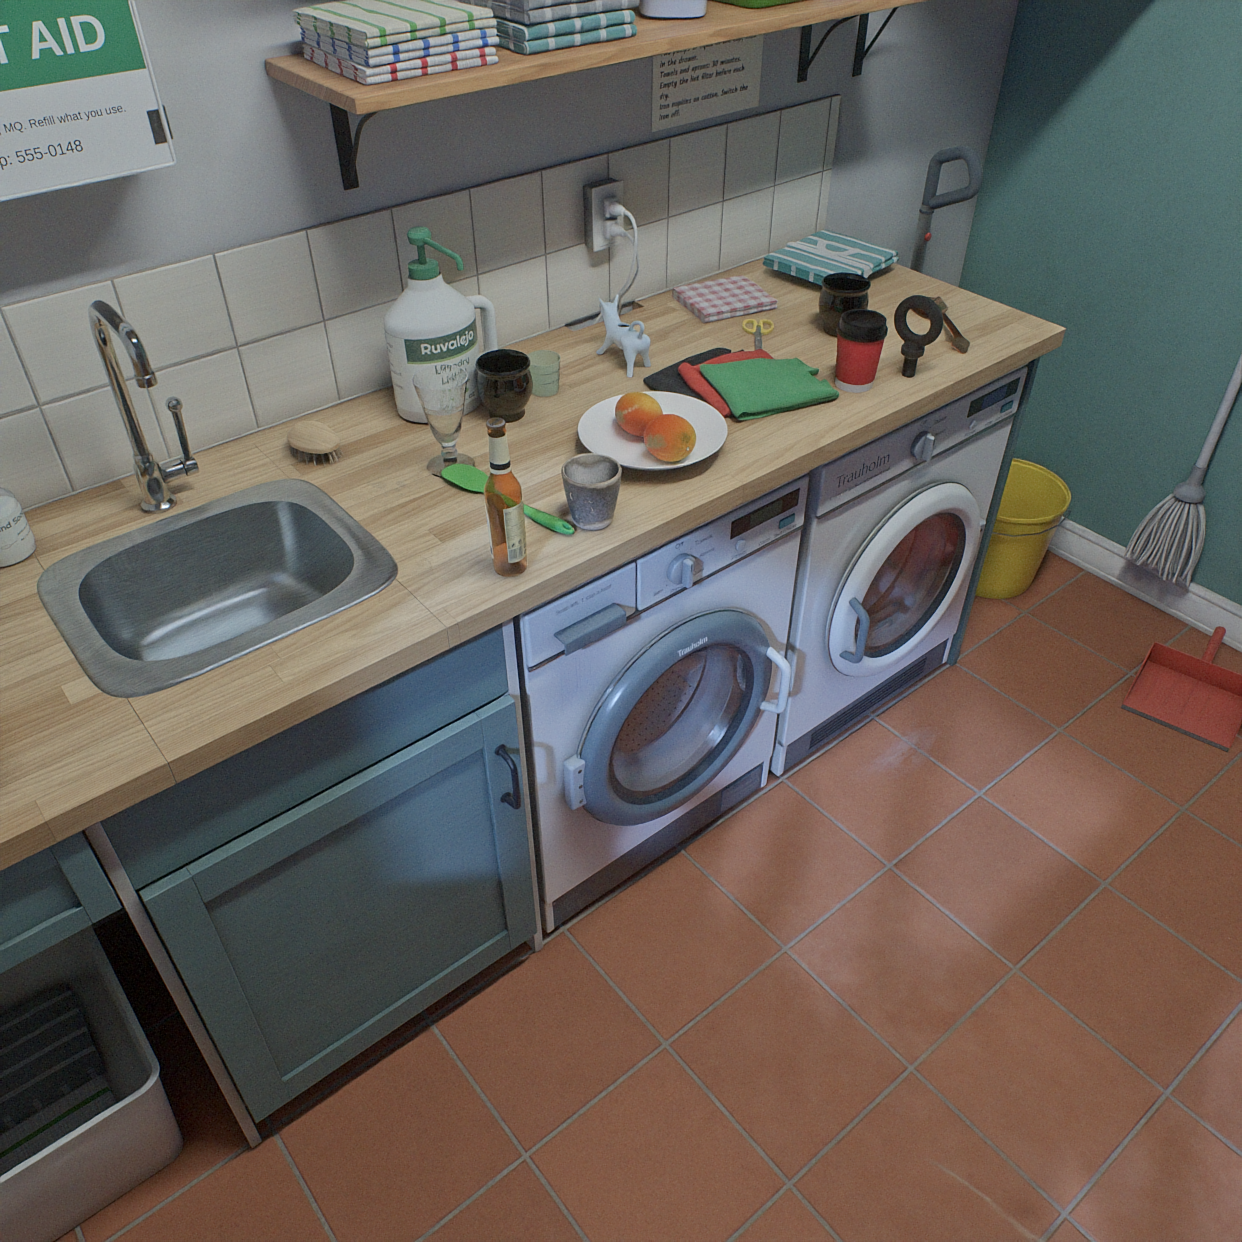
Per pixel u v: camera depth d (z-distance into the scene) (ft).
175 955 4.490
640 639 5.638
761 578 6.101
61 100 4.102
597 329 6.705
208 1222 5.423
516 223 6.134
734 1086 5.954
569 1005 6.337
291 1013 5.256
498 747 5.178
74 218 4.687
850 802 7.525
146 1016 6.296
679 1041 6.160
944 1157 5.652
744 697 6.497
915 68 7.669
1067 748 7.912
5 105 3.996
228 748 4.057
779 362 6.172
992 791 7.596
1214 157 7.405
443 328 5.469
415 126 5.478
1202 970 6.495
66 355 4.928
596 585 5.148
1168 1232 5.365
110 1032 6.206
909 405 5.955
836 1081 5.973
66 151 4.200
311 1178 5.586
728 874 7.056
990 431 6.989
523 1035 6.193
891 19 7.266
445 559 4.850
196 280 5.134
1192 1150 5.674
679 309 6.931
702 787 6.639
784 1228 5.388
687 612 5.793
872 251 7.275
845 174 7.766
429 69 4.577
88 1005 6.338
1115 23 7.549
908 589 7.716
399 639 4.424
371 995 5.622
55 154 4.181
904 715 8.185
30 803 3.756
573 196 6.293
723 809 7.327
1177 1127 5.767
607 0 4.954
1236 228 7.482
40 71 4.012
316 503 5.181
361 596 4.624
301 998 5.246
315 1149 5.700
